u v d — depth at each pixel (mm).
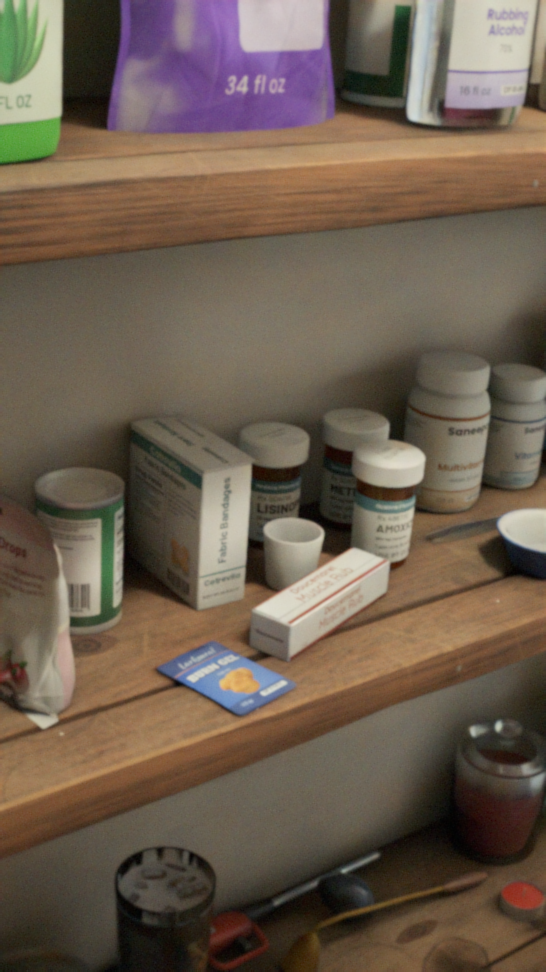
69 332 859
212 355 935
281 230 651
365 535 933
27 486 882
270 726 775
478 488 1044
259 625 826
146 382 909
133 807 732
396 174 683
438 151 703
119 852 1056
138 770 724
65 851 1020
